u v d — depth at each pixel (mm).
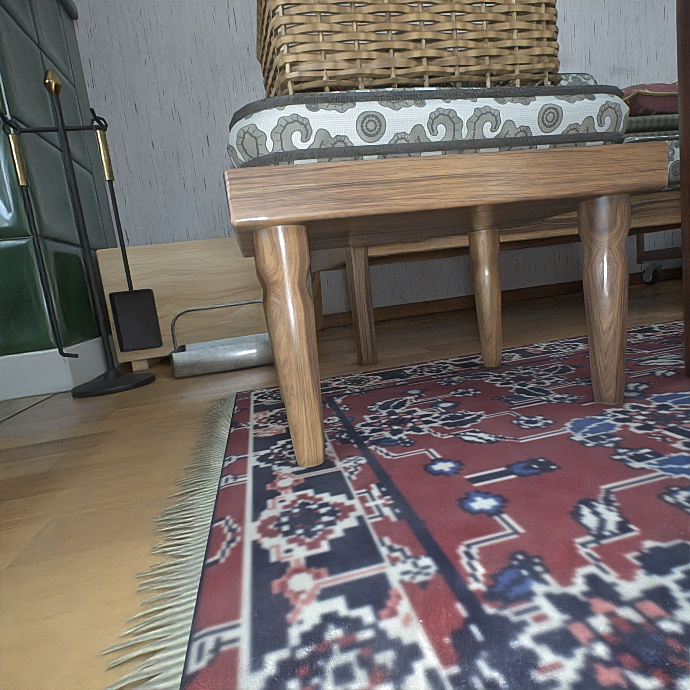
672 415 414
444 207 368
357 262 824
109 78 1398
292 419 389
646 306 1208
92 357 1095
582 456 353
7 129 884
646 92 1023
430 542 265
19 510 392
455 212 404
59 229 1030
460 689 170
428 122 360
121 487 415
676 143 924
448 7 400
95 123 1405
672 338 743
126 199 1452
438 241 861
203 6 1431
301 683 181
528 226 899
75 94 1274
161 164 1462
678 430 380
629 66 1796
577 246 1848
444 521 285
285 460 418
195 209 1502
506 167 373
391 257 1445
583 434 395
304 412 384
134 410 717
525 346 826
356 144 355
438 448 403
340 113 344
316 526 297
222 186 1512
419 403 548
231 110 1488
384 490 336
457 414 490
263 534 295
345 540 277
